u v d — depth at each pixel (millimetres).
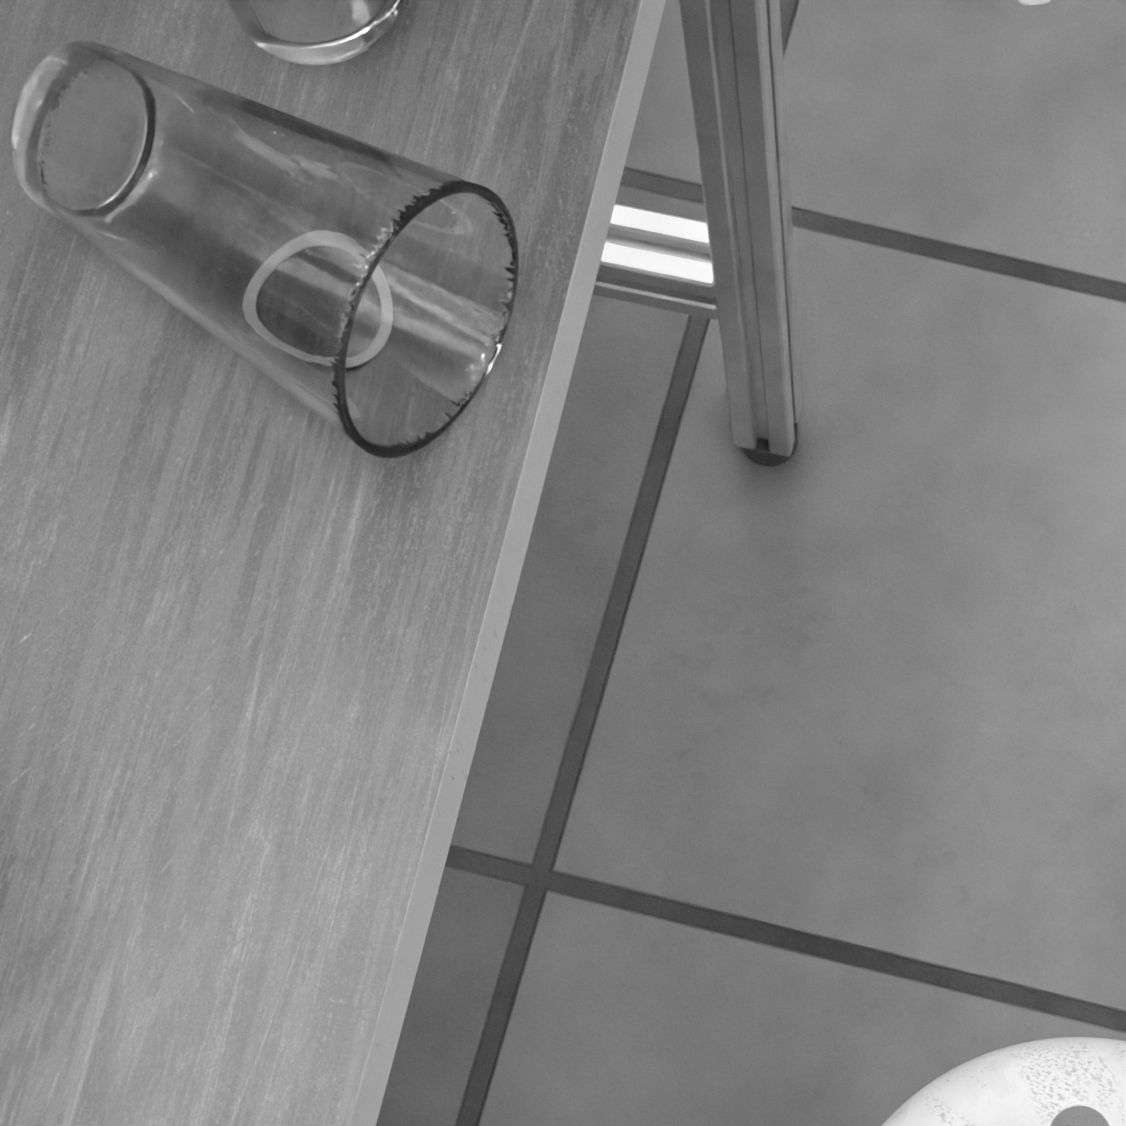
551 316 770
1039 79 1607
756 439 1518
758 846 1482
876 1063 1450
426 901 747
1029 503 1536
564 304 771
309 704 739
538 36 793
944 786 1491
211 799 732
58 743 736
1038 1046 1074
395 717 738
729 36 1117
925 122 1599
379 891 725
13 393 763
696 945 1467
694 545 1528
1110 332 1564
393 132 785
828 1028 1455
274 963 720
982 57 1610
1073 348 1562
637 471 1540
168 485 756
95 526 752
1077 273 1574
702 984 1461
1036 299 1570
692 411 1550
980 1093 1061
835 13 1618
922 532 1531
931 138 1596
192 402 762
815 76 1607
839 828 1485
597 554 1527
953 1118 1058
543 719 1500
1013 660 1511
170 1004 717
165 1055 713
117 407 762
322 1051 714
